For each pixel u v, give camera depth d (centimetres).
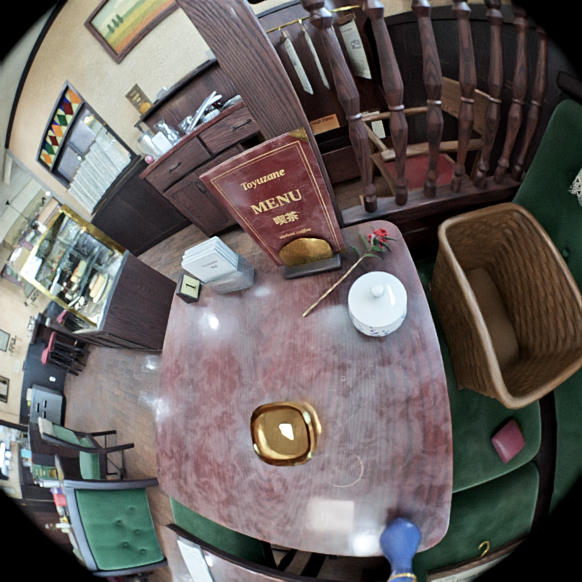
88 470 56.5
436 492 11.6
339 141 116.8
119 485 30.7
